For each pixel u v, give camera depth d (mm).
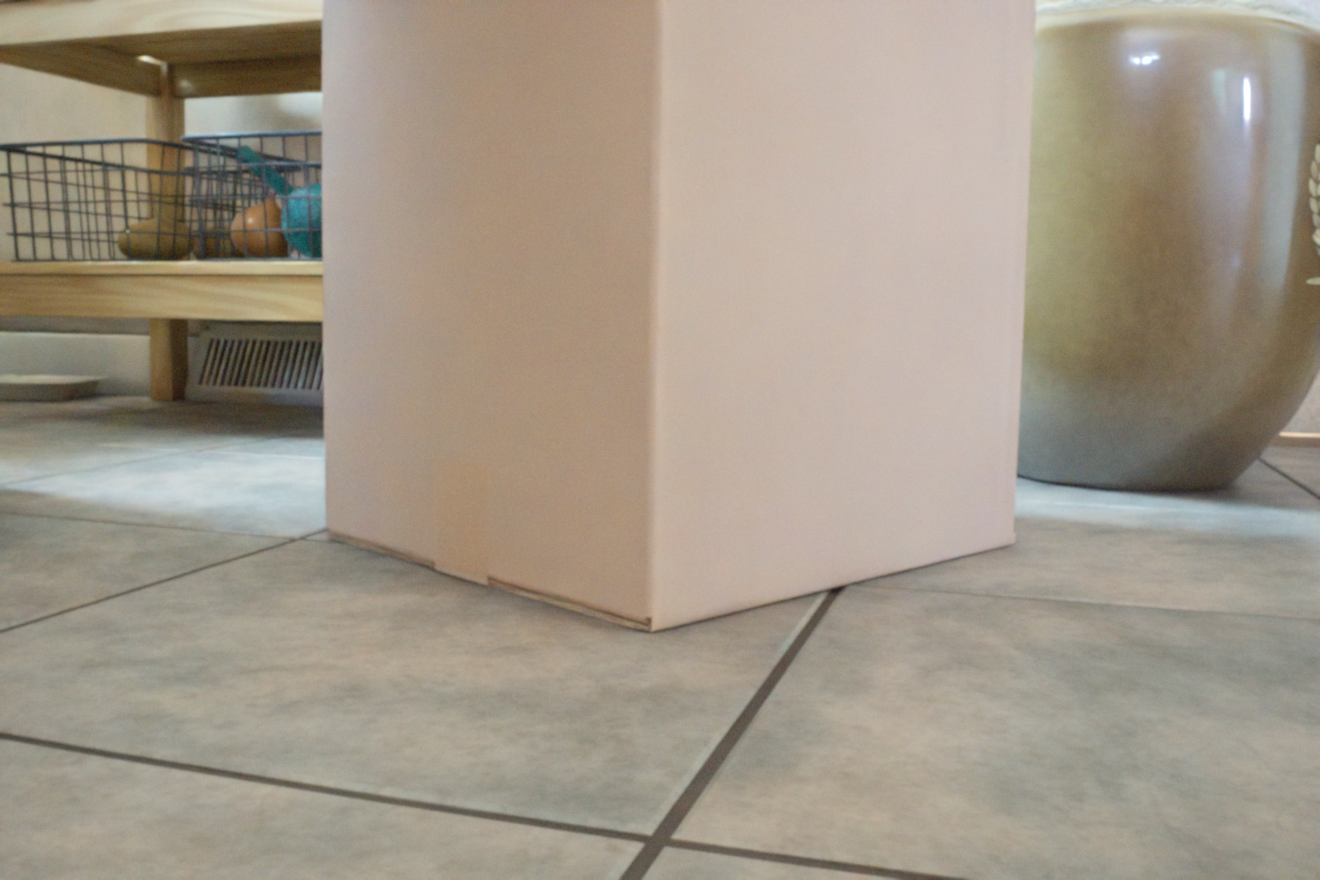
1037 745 425
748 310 589
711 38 555
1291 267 947
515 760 404
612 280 565
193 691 466
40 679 474
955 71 696
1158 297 942
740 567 602
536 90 595
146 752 402
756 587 612
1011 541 788
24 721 426
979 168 722
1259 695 483
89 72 1589
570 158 580
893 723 447
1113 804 374
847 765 405
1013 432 777
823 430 638
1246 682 500
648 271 547
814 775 396
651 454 554
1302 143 933
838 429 647
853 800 376
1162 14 922
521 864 328
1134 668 519
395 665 507
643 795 377
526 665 511
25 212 1915
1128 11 933
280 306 1286
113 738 413
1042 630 580
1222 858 336
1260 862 333
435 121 658
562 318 592
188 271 1311
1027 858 336
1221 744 427
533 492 616
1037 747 423
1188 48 914
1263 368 964
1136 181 933
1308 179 941
